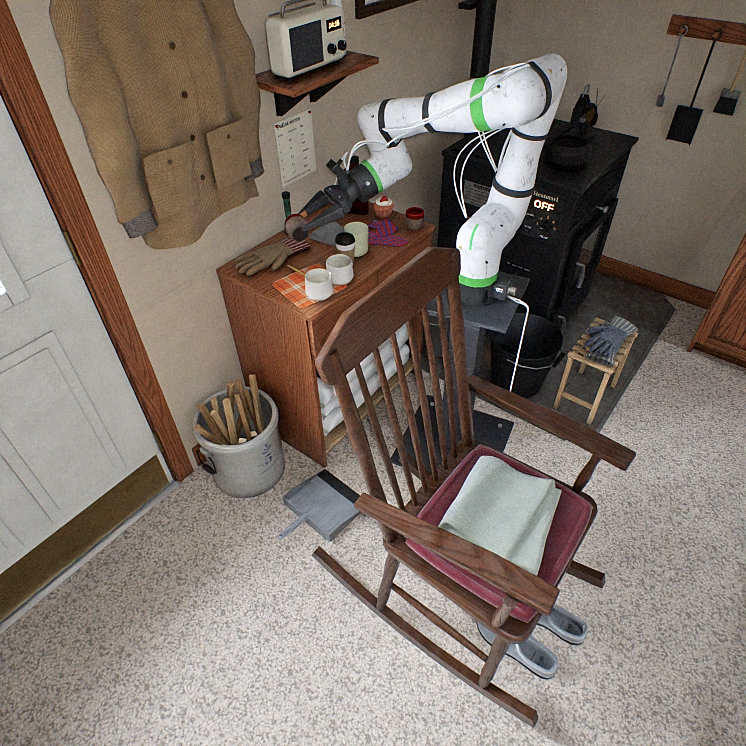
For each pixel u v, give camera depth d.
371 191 1.660
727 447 2.287
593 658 1.713
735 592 1.855
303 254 1.928
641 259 3.015
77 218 1.429
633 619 1.796
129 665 1.713
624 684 1.660
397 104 1.515
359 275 1.833
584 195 2.241
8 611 1.803
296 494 2.144
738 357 2.548
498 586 1.204
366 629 1.783
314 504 2.110
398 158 1.640
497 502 1.540
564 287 2.475
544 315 2.534
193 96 1.435
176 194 1.492
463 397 1.643
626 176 2.822
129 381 1.818
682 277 2.934
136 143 1.374
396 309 1.279
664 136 2.617
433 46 2.344
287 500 2.074
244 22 1.593
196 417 2.017
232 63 1.506
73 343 1.590
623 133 2.718
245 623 1.800
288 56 1.576
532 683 1.665
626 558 1.946
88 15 1.179
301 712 1.617
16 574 1.767
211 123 1.513
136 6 1.239
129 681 1.681
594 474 2.199
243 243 1.948
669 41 2.401
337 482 2.182
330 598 1.856
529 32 2.722
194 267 1.819
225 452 1.921
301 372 1.912
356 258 1.906
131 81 1.289
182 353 1.935
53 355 1.551
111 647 1.752
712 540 1.991
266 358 2.012
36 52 1.220
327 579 1.903
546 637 1.759
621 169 2.536
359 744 1.559
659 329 2.811
